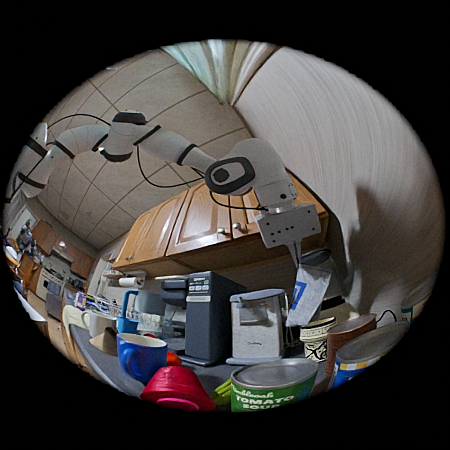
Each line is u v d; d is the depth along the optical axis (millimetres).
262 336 206
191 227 669
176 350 187
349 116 81
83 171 1131
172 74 376
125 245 1001
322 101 102
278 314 244
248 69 116
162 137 267
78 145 153
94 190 1444
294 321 200
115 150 268
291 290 515
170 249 624
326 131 180
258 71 121
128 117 195
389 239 126
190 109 809
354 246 290
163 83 470
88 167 1110
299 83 90
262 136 775
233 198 673
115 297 1071
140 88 446
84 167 1086
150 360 74
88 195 1496
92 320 148
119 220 2027
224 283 379
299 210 257
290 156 538
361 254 251
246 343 203
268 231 277
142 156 1183
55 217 1797
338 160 216
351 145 138
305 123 230
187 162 364
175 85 527
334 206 361
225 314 306
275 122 403
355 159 154
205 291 313
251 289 617
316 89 77
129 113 187
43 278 759
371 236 193
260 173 247
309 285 249
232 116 895
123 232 2318
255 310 262
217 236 536
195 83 538
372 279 186
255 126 741
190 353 185
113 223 2089
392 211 106
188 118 893
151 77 342
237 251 601
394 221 105
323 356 82
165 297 351
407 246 71
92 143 198
